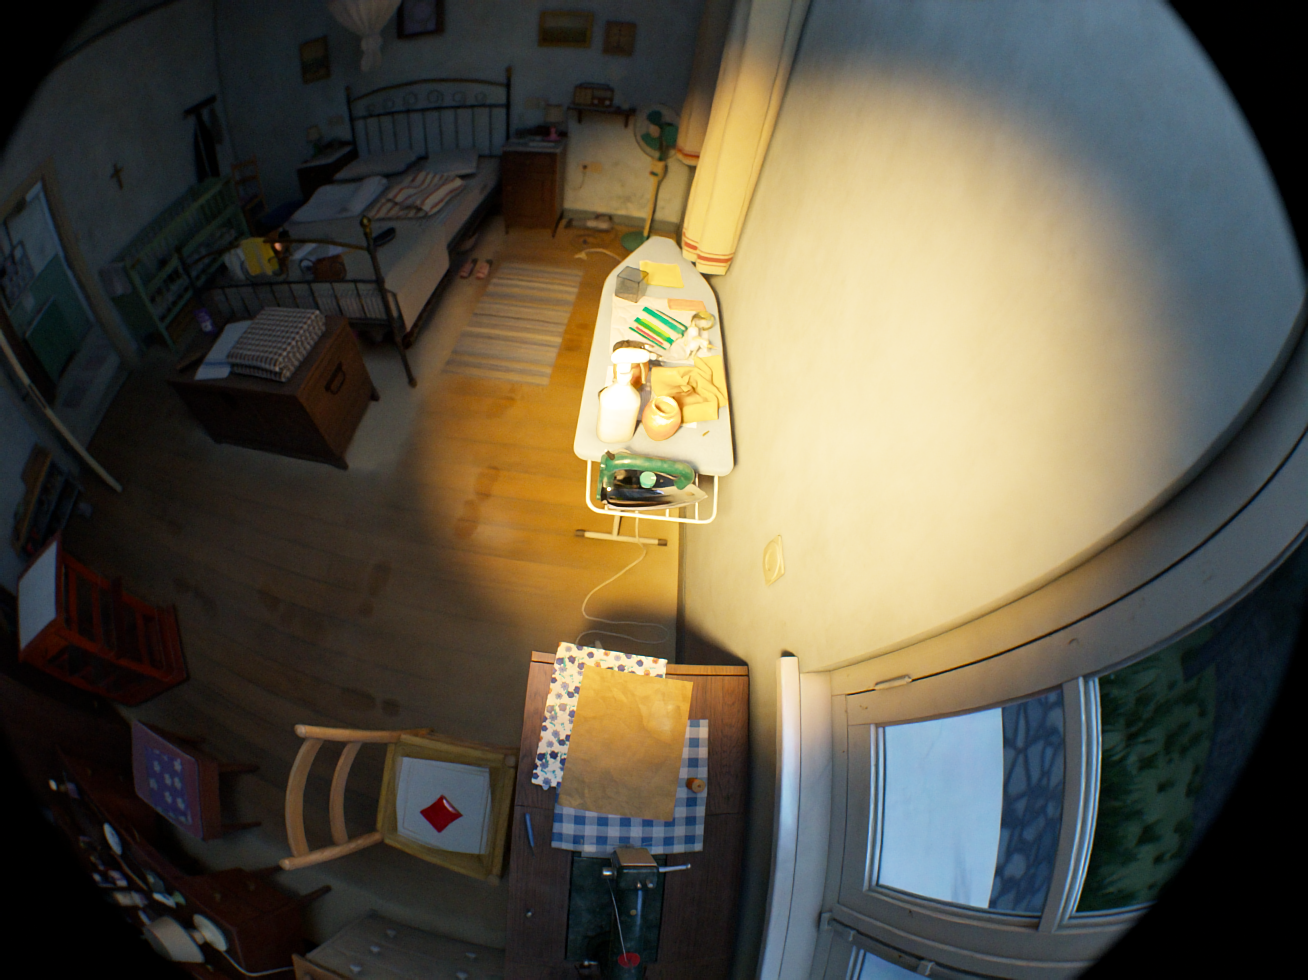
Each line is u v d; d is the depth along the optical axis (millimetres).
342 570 1515
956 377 395
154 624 1033
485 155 2753
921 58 361
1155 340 139
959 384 390
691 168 2849
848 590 563
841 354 675
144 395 1759
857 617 525
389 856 897
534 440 2016
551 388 2210
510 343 2356
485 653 1447
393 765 823
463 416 2040
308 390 1397
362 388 1849
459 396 2107
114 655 625
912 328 481
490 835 764
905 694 445
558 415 2117
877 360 565
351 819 947
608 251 3048
